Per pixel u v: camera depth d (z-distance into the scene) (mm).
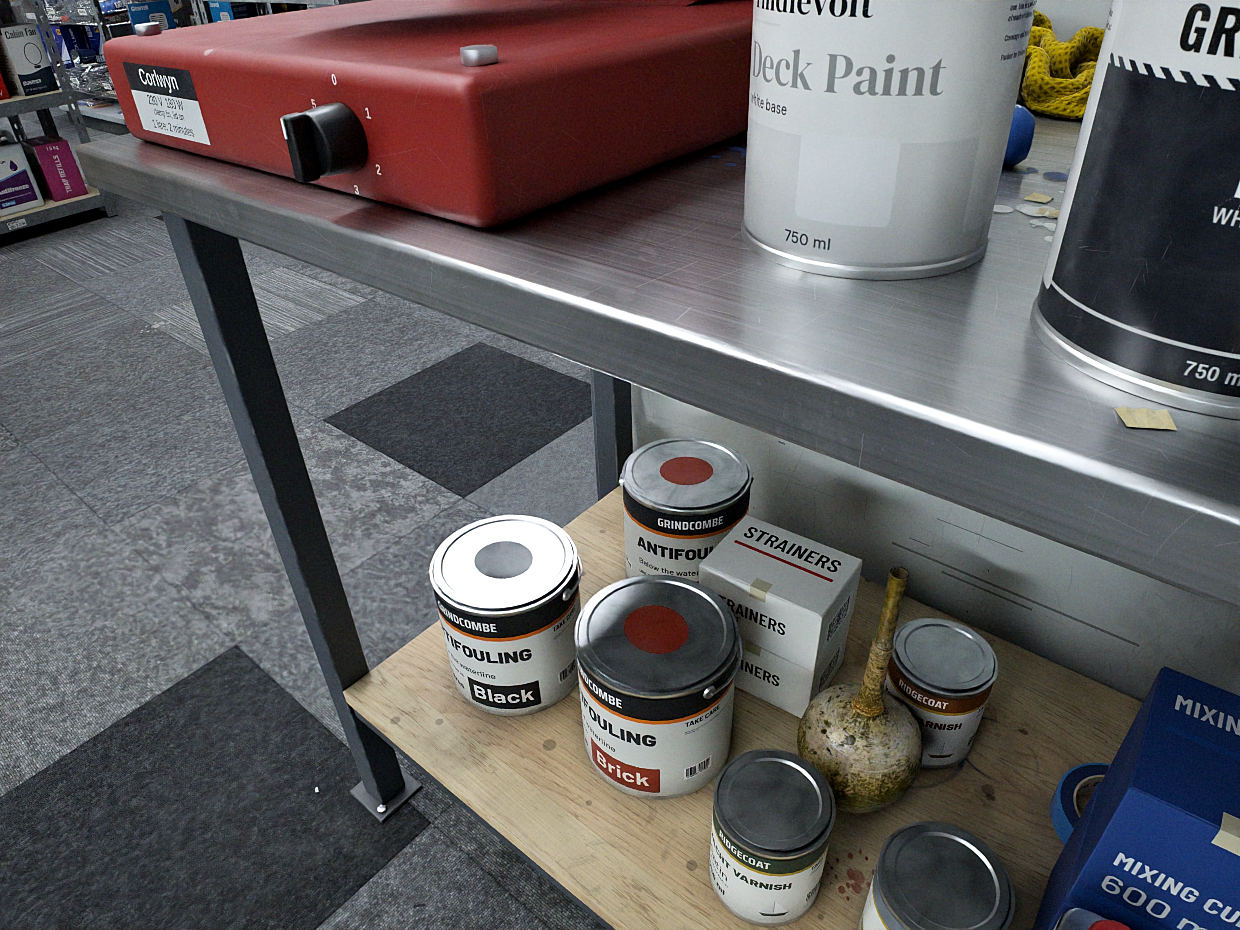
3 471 1779
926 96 285
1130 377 244
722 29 468
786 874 653
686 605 806
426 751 865
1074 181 254
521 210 394
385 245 387
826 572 838
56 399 2045
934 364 265
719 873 703
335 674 921
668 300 314
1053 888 660
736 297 315
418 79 366
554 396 1956
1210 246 215
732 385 286
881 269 321
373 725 916
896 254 318
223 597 1420
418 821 1056
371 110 394
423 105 368
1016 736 850
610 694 738
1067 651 948
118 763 1142
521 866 1002
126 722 1202
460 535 906
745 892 681
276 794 1095
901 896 603
